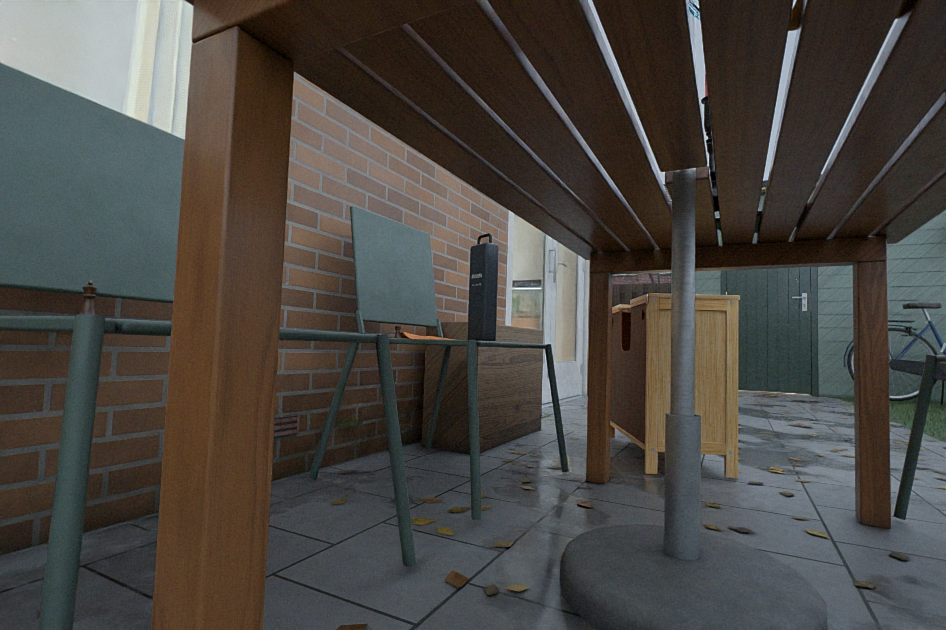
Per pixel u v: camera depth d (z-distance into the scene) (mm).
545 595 807
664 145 738
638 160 799
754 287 5521
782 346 5359
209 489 365
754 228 1205
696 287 5796
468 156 806
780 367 5354
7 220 747
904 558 996
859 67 524
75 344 451
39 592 764
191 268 389
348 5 360
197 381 376
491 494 1352
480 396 1876
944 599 837
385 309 1565
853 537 1115
